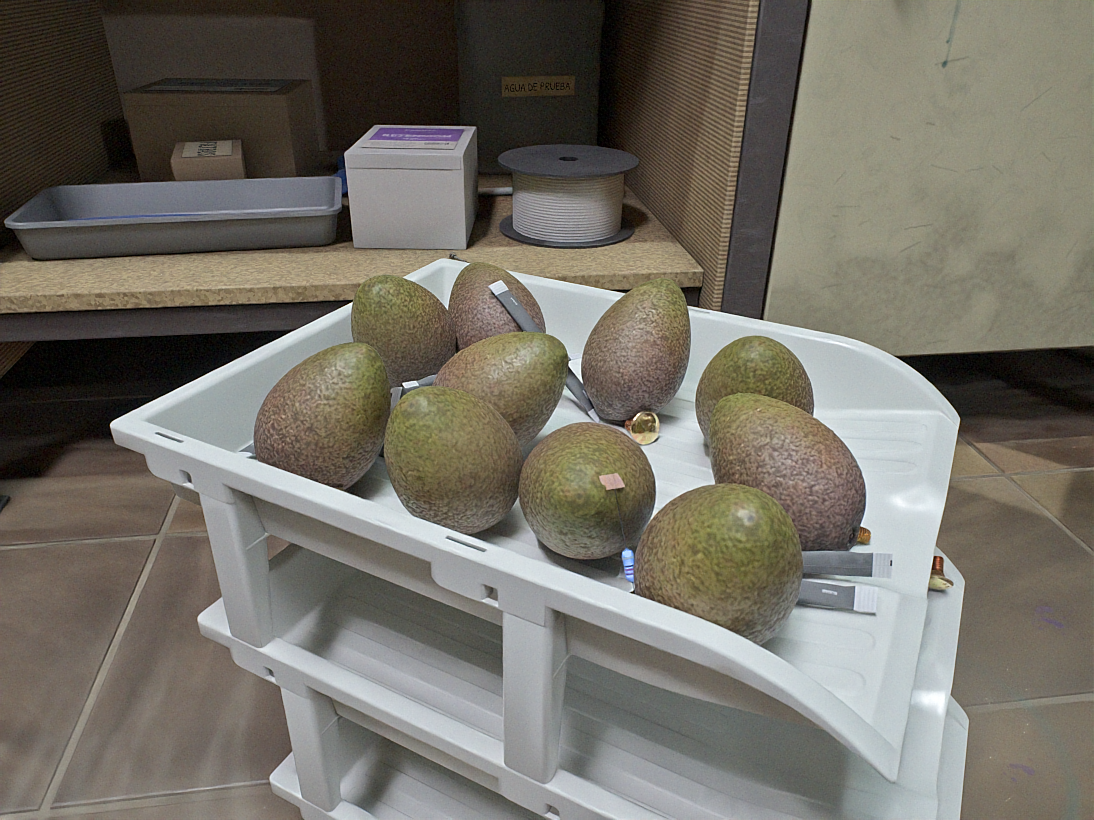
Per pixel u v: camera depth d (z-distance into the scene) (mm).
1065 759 571
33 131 906
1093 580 737
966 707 612
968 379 1086
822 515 357
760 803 405
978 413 1005
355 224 827
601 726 447
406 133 876
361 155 793
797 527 360
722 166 735
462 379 430
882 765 275
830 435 374
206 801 534
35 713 593
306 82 1104
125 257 804
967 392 1053
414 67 1243
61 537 770
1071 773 561
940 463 444
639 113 1003
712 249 773
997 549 774
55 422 955
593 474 334
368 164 797
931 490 423
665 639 290
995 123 731
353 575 551
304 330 508
